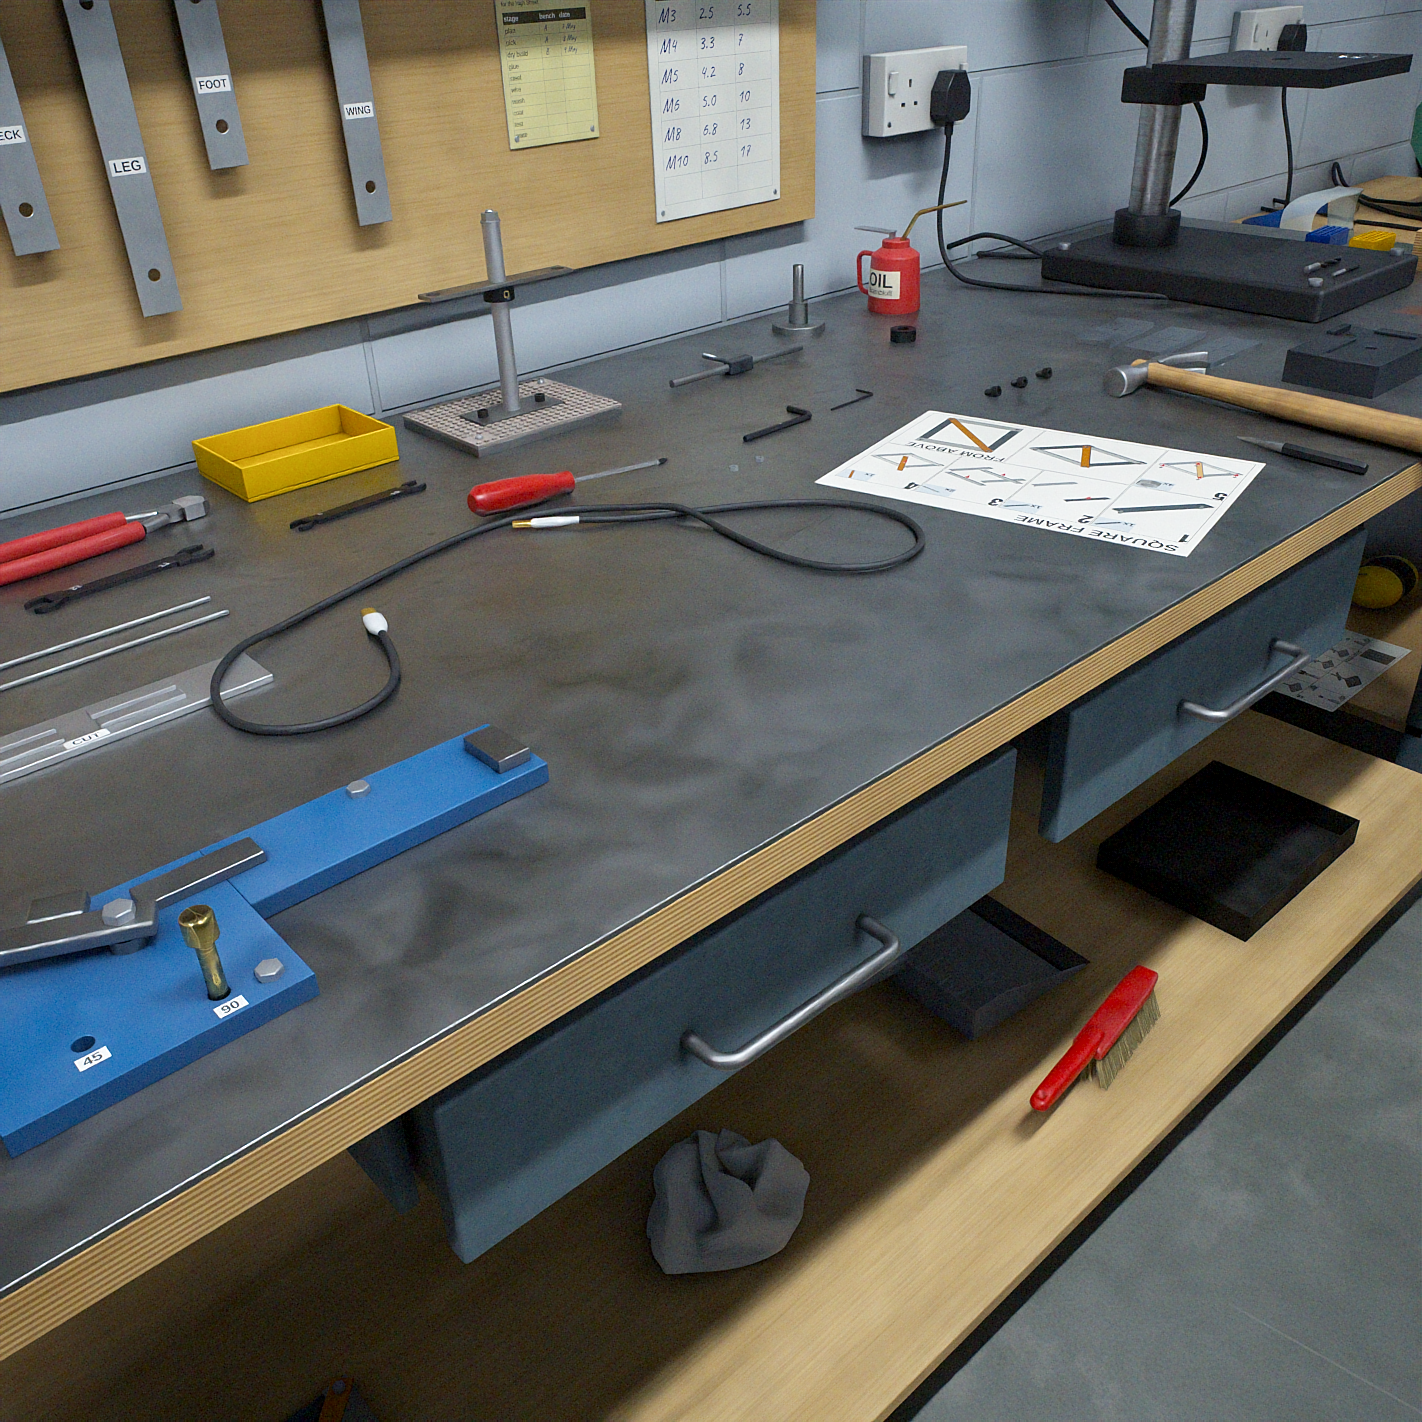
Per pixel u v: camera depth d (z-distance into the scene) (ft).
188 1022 1.691
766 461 3.562
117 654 2.700
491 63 3.808
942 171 5.160
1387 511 8.333
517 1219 2.159
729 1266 4.116
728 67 4.375
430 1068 1.724
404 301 3.895
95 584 2.986
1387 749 7.519
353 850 2.005
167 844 2.105
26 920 1.810
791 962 2.441
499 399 4.032
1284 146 7.173
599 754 2.292
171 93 3.264
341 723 2.420
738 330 4.791
